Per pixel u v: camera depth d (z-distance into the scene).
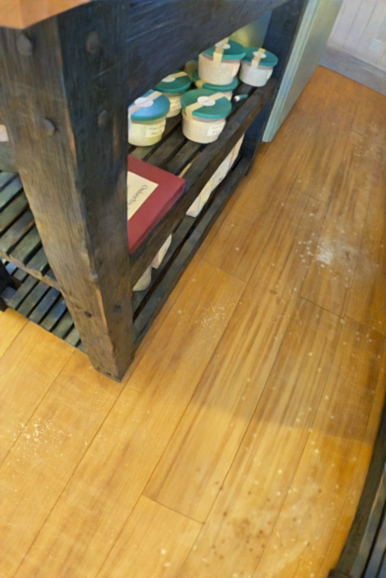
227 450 0.891
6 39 0.200
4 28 0.193
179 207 0.700
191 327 1.060
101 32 0.219
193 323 1.067
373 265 1.298
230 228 1.278
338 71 2.228
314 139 1.678
